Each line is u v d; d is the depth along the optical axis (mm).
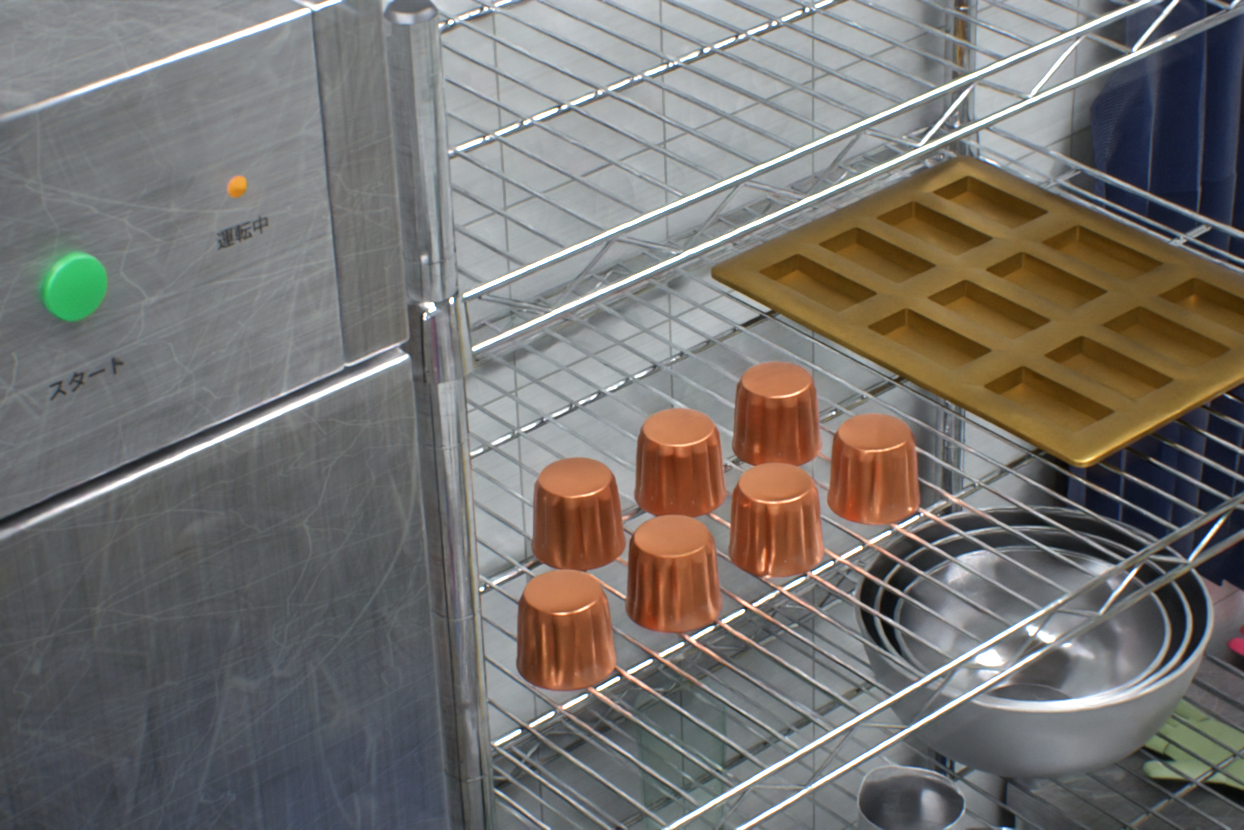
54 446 1219
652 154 2223
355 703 1387
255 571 1314
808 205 1540
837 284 2163
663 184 1493
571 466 1885
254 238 1246
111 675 1282
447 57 2055
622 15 2149
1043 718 2180
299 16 1218
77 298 1193
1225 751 2850
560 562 1879
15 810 1275
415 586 1384
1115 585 2359
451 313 1400
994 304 2131
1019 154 2512
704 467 1914
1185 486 2771
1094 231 2201
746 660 2529
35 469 1217
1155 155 2583
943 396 2017
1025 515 2400
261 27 1208
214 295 1244
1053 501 2739
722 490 1939
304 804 1390
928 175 2285
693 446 1907
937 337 2098
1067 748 2204
